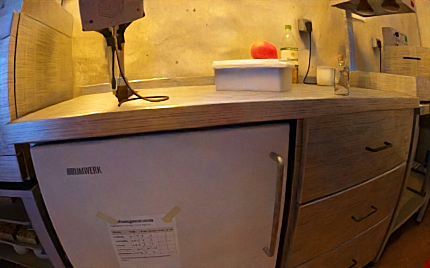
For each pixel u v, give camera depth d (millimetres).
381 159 615
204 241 489
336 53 1276
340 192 573
